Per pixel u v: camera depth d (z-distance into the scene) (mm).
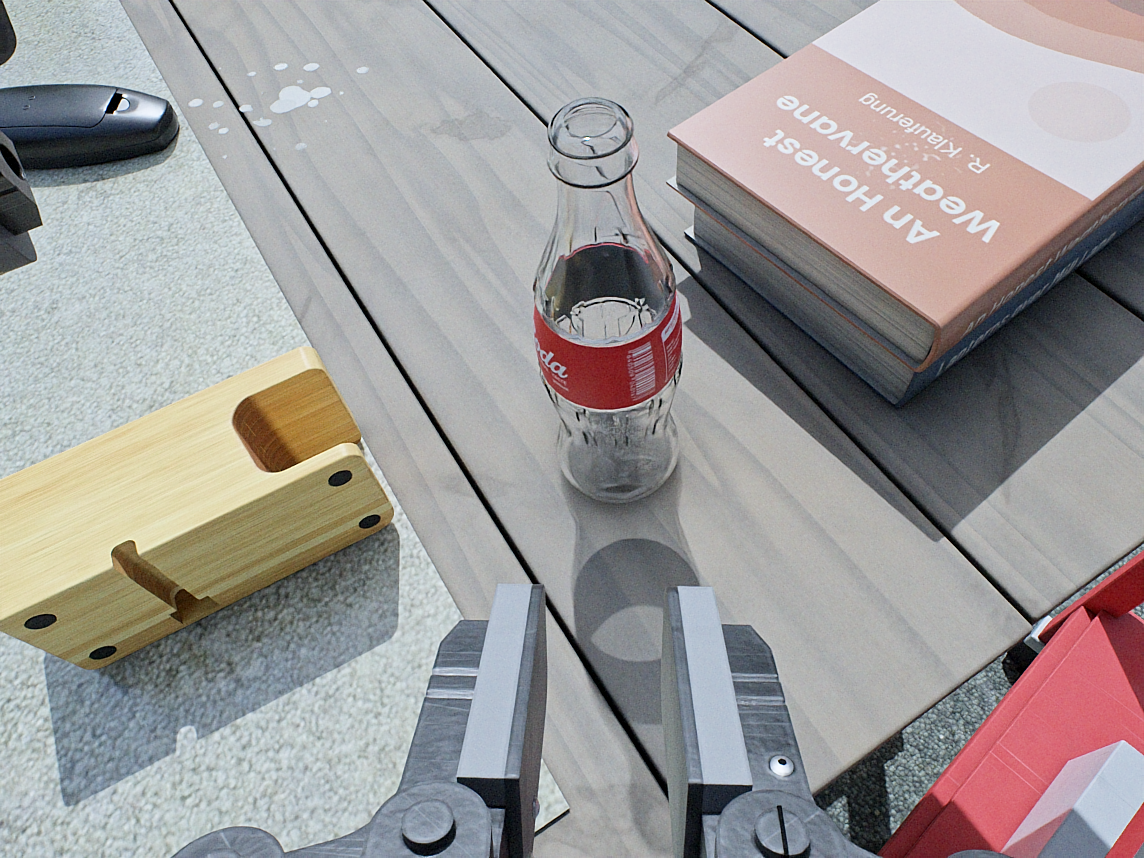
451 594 329
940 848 714
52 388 402
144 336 416
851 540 326
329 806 288
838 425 359
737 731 89
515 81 504
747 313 392
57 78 546
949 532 325
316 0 573
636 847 275
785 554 325
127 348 412
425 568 334
